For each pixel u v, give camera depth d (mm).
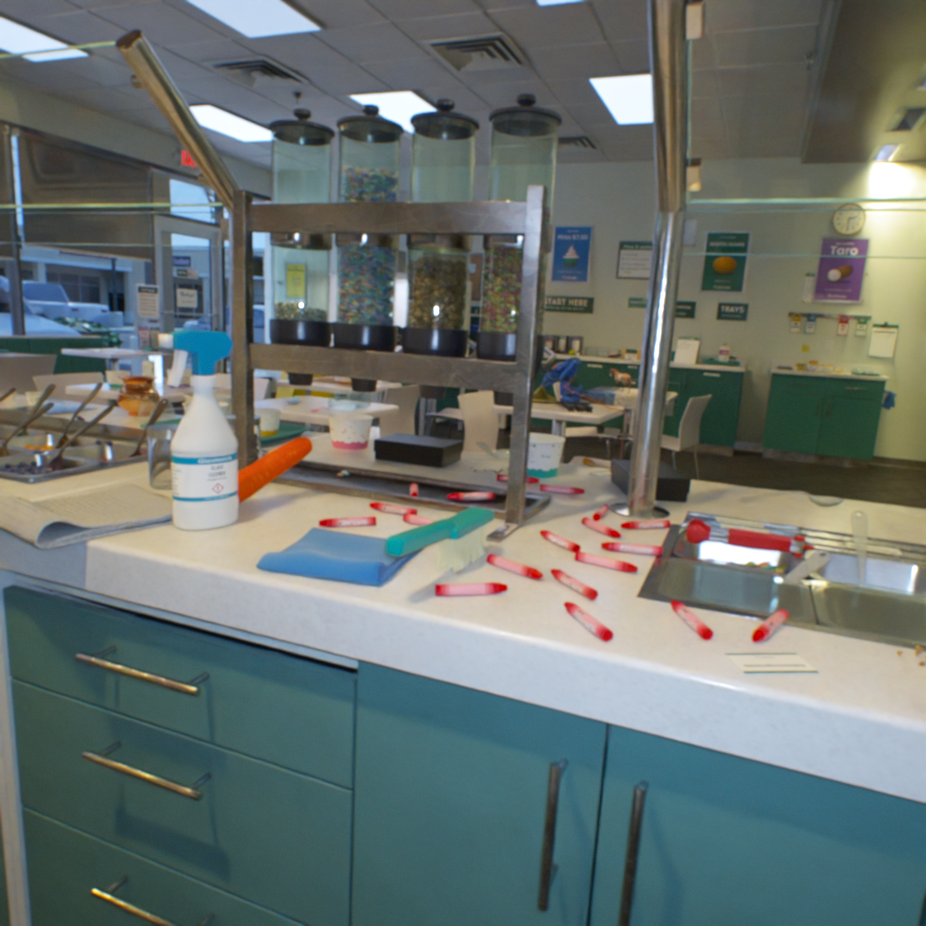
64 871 1105
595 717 698
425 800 823
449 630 743
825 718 617
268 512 1102
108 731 1010
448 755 800
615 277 7875
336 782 868
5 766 1107
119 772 1016
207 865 980
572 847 761
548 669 708
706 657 690
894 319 6956
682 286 7631
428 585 836
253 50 5000
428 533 806
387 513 1134
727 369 7039
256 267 9184
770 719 635
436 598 798
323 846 894
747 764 675
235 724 915
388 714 822
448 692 786
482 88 5508
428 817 825
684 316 7662
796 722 627
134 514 998
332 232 1145
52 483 1202
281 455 1146
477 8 4112
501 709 765
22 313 6405
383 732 829
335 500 1196
